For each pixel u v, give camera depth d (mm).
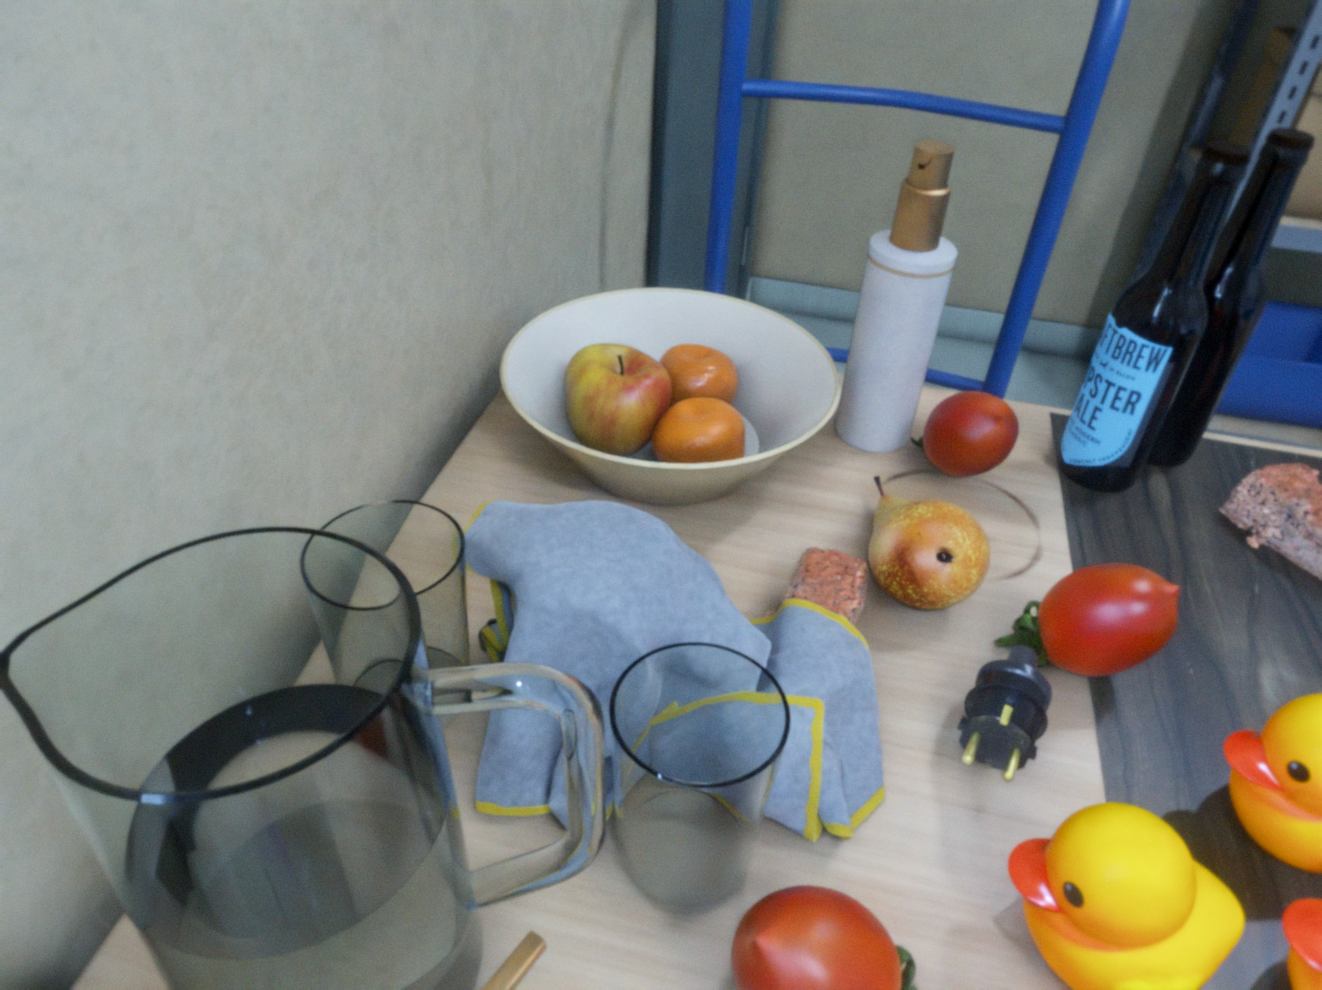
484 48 612
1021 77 1986
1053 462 679
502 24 633
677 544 470
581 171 862
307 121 439
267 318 437
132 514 374
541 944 186
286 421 468
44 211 308
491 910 401
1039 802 457
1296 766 408
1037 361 2291
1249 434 1902
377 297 535
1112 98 1970
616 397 603
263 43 399
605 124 909
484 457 649
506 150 680
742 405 694
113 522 364
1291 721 415
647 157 1099
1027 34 1937
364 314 524
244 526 450
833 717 470
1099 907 351
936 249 600
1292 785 412
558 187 807
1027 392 2176
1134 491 656
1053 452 689
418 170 555
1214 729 496
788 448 562
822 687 457
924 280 594
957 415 610
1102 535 616
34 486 324
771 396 677
